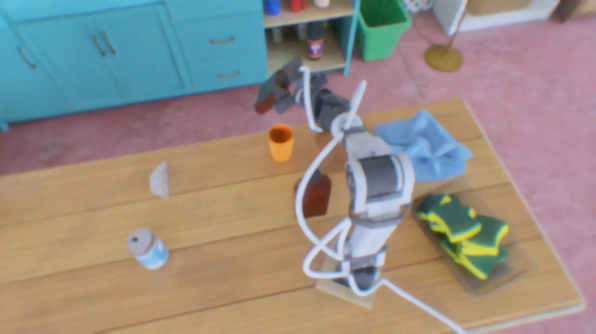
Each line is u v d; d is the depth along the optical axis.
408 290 0.909
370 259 0.793
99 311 0.897
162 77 2.205
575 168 2.131
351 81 2.502
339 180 1.068
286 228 0.996
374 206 0.592
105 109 2.412
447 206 0.873
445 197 0.907
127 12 1.812
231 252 0.965
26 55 1.900
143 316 0.889
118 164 1.109
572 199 2.033
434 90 2.448
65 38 1.872
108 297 0.913
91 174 1.092
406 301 0.896
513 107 2.364
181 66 2.154
